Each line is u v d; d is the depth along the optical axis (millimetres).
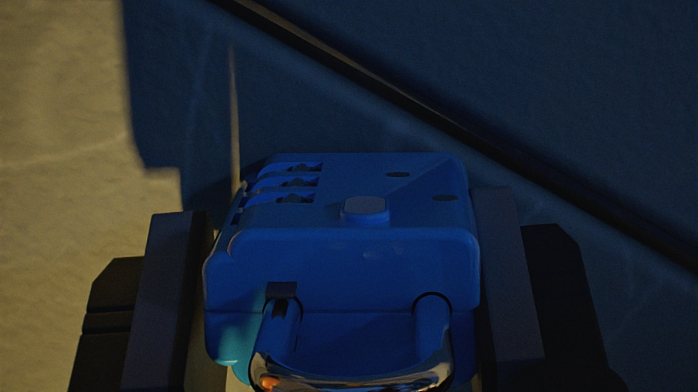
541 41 197
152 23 198
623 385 149
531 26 196
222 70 199
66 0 197
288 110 200
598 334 164
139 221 204
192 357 165
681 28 196
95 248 205
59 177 203
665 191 201
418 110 209
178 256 177
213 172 202
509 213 179
